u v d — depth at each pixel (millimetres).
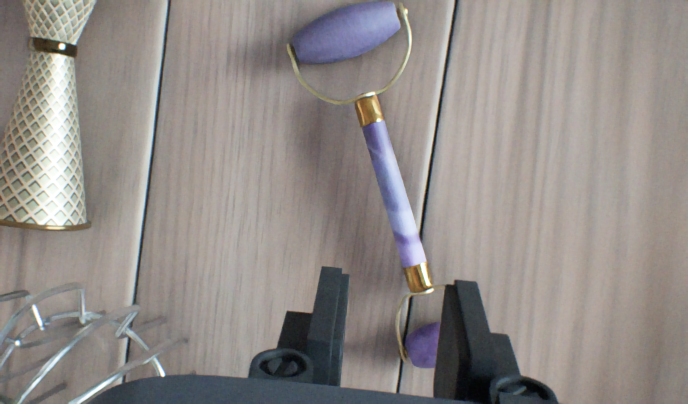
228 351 339
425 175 318
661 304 303
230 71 332
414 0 315
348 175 324
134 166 343
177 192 340
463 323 168
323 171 326
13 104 319
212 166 336
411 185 319
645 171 301
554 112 307
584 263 308
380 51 319
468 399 154
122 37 341
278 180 330
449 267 318
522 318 313
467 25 311
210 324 340
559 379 312
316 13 323
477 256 316
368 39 304
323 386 118
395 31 307
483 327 166
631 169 302
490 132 312
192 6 334
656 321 304
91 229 349
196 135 337
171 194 341
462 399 158
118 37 341
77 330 345
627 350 306
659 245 302
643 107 300
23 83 317
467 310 173
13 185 310
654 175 301
